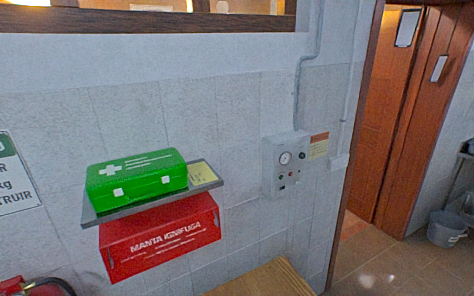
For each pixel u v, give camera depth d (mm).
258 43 933
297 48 1030
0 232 738
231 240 1247
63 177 765
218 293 1100
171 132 886
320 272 1874
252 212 1249
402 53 2031
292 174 1167
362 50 1229
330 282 2001
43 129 697
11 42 609
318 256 1766
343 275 2162
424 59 1932
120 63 733
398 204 2412
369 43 1216
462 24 1707
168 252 872
